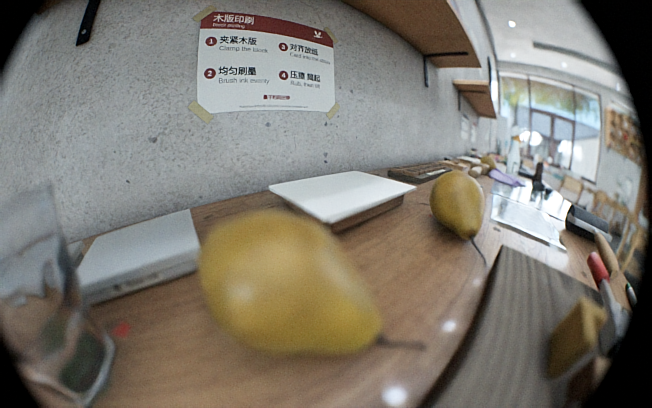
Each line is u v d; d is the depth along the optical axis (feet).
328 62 0.979
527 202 0.759
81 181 0.432
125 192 0.601
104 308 0.223
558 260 0.262
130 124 0.531
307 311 0.165
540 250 0.342
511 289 0.201
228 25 0.597
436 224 0.600
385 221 0.642
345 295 0.190
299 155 1.094
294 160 1.085
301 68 0.905
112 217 0.578
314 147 1.135
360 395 0.165
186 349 0.213
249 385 0.179
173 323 0.255
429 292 0.327
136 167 0.609
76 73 0.235
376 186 0.762
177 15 0.431
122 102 0.469
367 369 0.202
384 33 1.135
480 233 0.512
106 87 0.386
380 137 1.464
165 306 0.288
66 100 0.252
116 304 0.248
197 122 0.721
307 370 0.208
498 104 10.293
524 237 0.435
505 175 1.335
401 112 1.546
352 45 1.023
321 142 1.152
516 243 0.416
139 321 0.234
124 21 0.278
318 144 1.144
